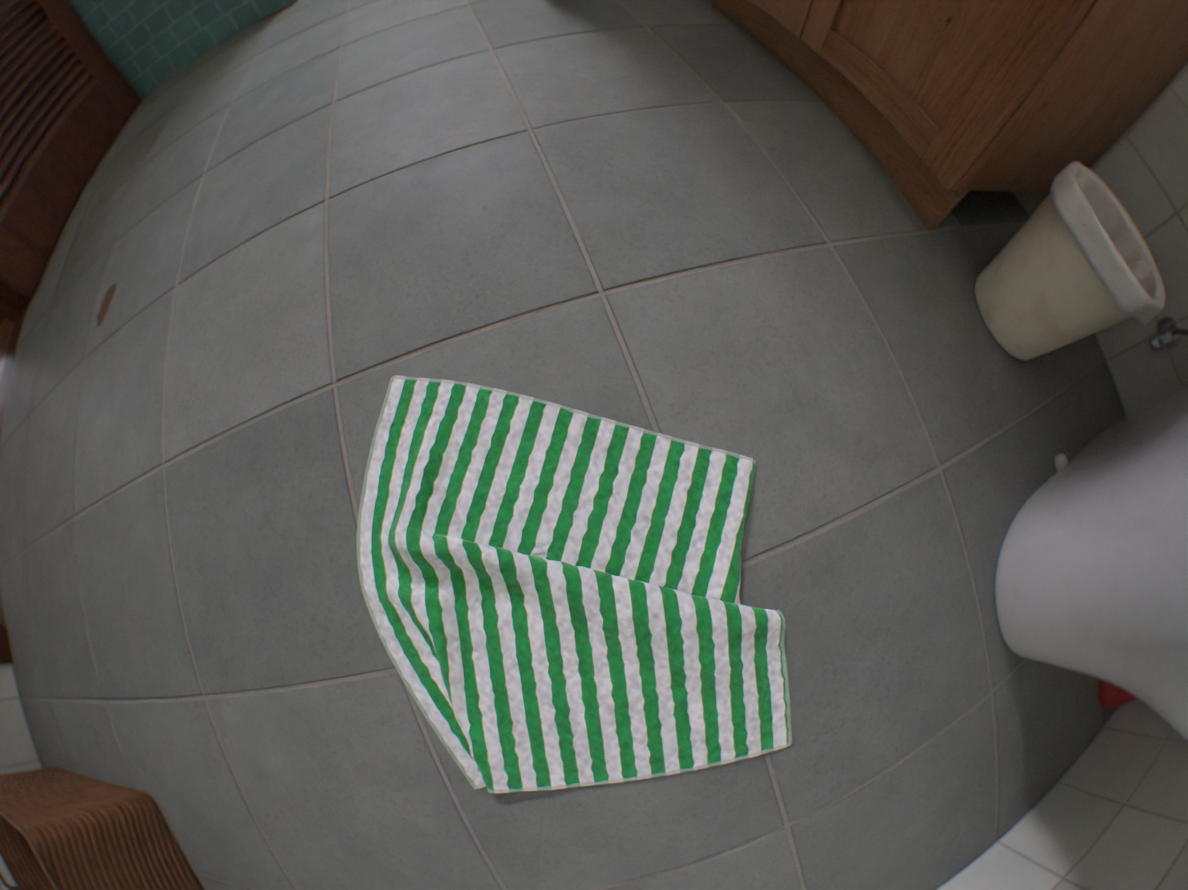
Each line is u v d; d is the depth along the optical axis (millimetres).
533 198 495
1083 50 128
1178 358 287
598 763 348
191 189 541
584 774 345
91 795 212
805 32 459
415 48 611
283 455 420
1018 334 415
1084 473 318
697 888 309
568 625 378
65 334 477
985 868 249
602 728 357
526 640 377
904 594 385
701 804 338
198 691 349
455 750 349
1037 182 390
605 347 446
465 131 531
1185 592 103
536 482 411
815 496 411
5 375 465
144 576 379
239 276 479
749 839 325
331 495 410
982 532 399
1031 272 349
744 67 586
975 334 461
